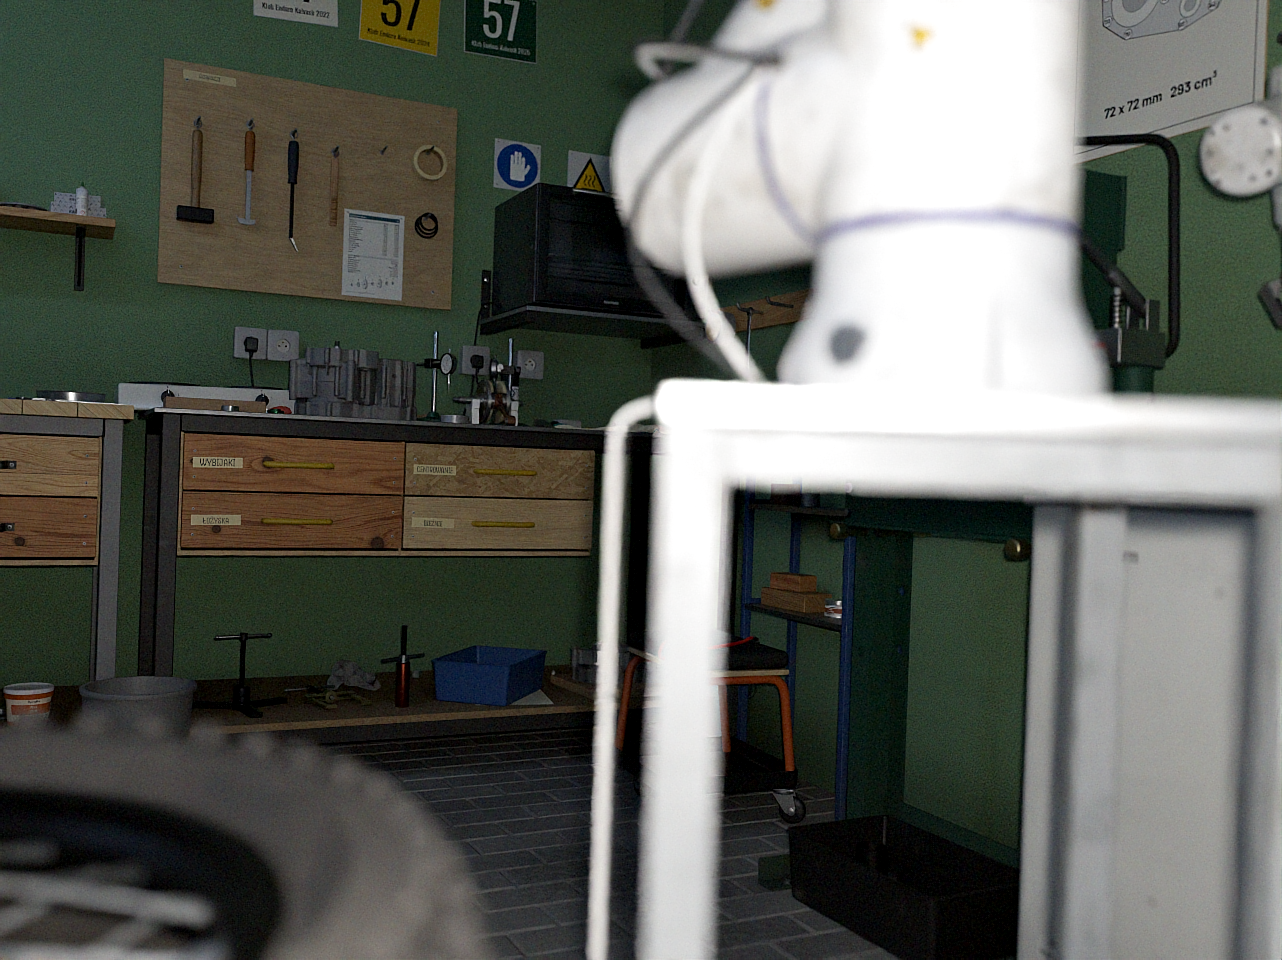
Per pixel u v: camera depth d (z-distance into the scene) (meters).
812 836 2.241
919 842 2.235
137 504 3.275
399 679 3.046
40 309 3.161
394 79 3.561
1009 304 0.670
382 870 0.521
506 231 3.586
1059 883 0.909
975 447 0.589
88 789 0.715
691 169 0.836
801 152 0.755
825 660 3.009
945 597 2.608
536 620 3.799
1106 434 0.599
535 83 3.758
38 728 0.766
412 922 0.470
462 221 3.663
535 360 3.724
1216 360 2.010
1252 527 1.344
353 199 3.486
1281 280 1.521
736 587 3.416
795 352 0.734
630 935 2.021
